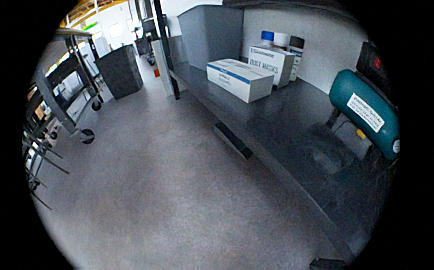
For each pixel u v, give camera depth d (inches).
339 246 2.97
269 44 16.43
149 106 32.13
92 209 12.89
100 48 58.89
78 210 11.98
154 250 10.30
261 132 9.46
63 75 18.81
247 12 19.07
